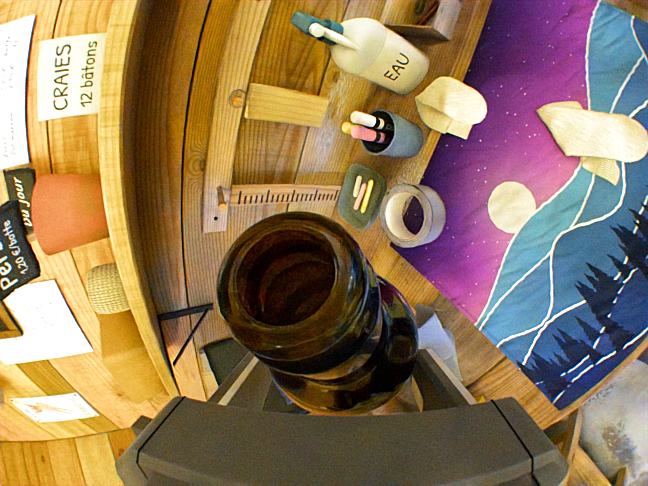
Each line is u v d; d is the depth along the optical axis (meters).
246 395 0.085
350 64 0.304
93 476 0.442
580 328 0.231
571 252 0.241
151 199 0.353
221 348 0.487
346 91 0.434
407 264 0.466
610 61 0.129
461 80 0.318
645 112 0.114
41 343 0.308
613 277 0.193
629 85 0.120
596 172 0.194
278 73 0.346
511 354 0.318
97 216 0.209
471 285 0.368
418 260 0.444
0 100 0.097
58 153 0.212
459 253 0.379
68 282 0.317
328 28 0.252
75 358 0.397
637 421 0.389
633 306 0.166
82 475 0.413
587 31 0.136
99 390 0.498
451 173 0.369
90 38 0.119
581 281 0.231
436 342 0.409
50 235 0.171
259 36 0.272
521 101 0.256
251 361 0.101
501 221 0.318
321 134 0.470
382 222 0.436
